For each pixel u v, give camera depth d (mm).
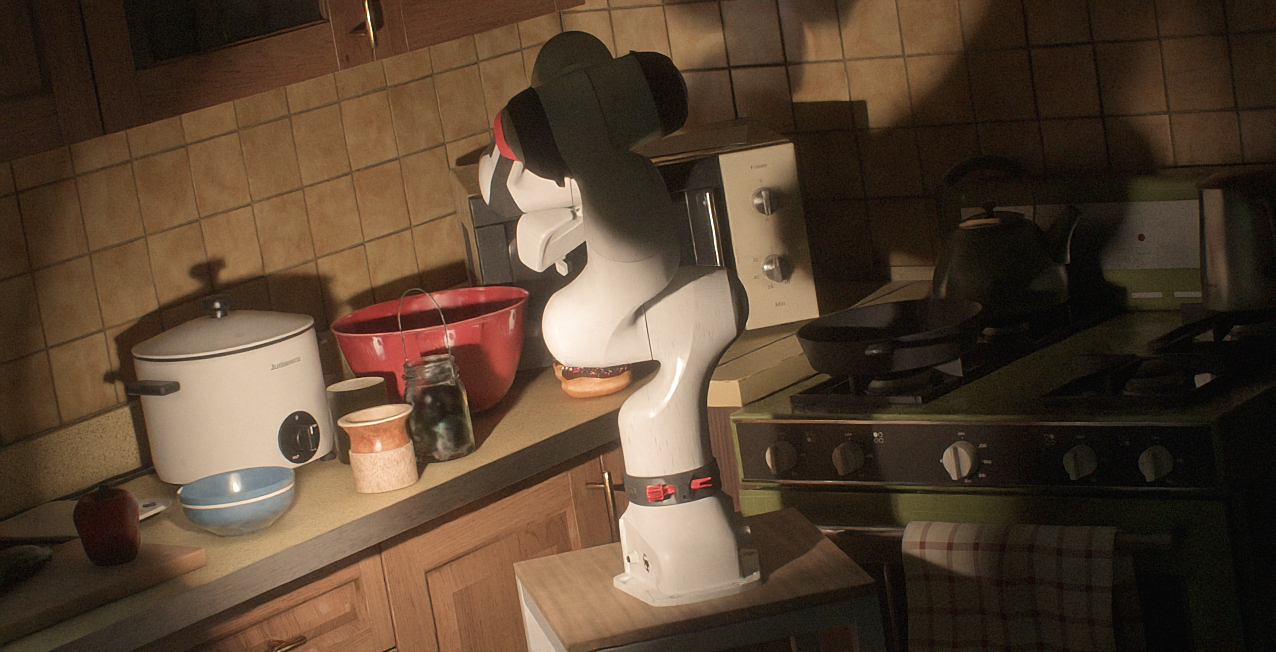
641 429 4285
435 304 4545
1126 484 4412
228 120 5032
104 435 4803
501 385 4834
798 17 5355
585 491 4748
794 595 4177
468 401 4804
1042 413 4478
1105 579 4372
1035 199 5073
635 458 4302
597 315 4222
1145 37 4997
